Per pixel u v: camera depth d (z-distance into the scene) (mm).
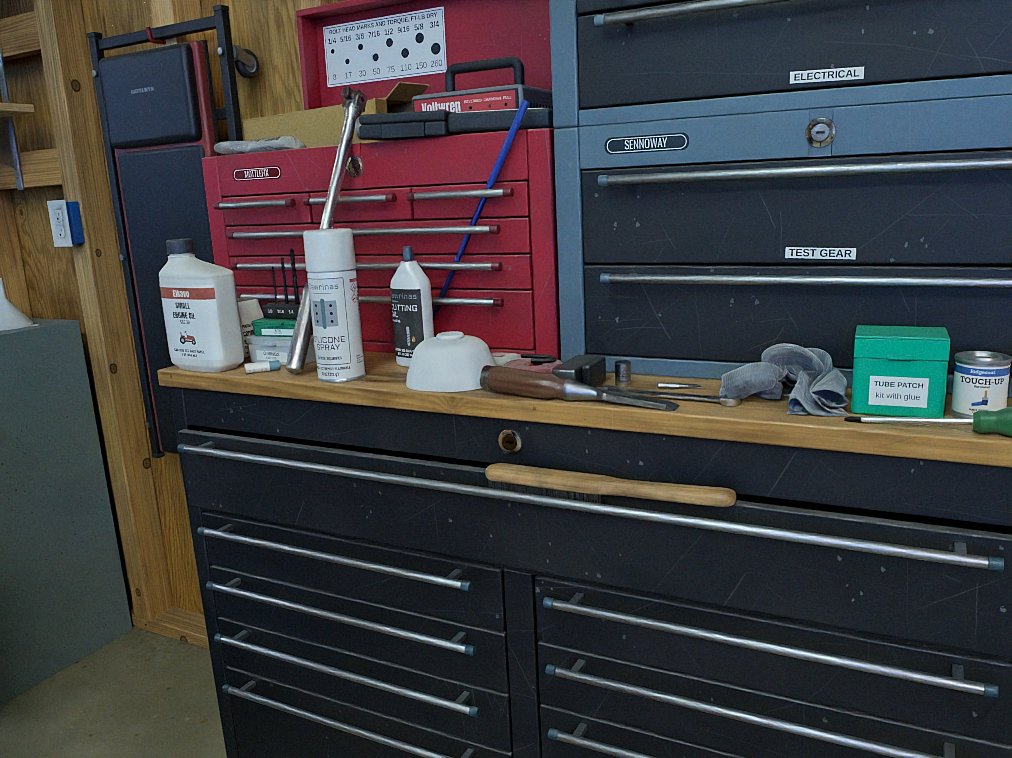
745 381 877
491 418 985
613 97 978
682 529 880
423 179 1166
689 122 944
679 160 960
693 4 885
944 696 815
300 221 1285
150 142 1766
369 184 1210
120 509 2239
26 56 2124
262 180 1301
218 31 1663
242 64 1709
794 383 914
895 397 810
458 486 962
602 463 931
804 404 848
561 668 987
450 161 1139
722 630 910
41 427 2043
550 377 938
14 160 2090
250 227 1335
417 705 1154
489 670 1078
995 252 834
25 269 2332
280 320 1221
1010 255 829
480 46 1413
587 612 945
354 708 1216
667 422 871
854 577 807
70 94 1977
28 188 2243
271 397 1144
